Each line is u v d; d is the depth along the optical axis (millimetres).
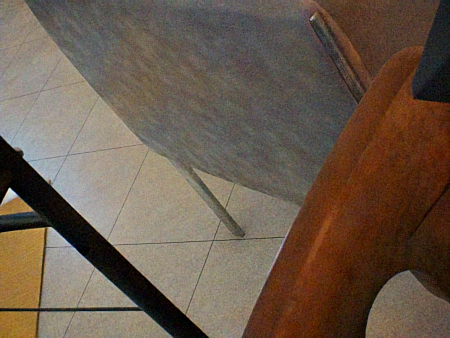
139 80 1194
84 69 1341
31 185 725
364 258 473
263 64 884
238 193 1779
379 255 481
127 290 829
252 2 825
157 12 967
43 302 1889
